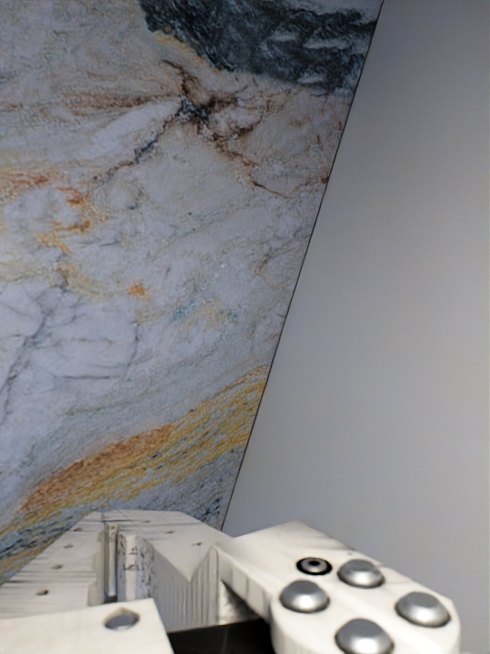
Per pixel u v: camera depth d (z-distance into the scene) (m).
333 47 0.285
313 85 0.279
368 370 0.214
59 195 0.211
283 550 0.077
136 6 0.226
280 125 0.268
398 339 0.207
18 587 0.087
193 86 0.241
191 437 0.247
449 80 0.234
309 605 0.062
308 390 0.240
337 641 0.058
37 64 0.205
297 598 0.063
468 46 0.232
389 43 0.283
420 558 0.168
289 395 0.250
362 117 0.280
